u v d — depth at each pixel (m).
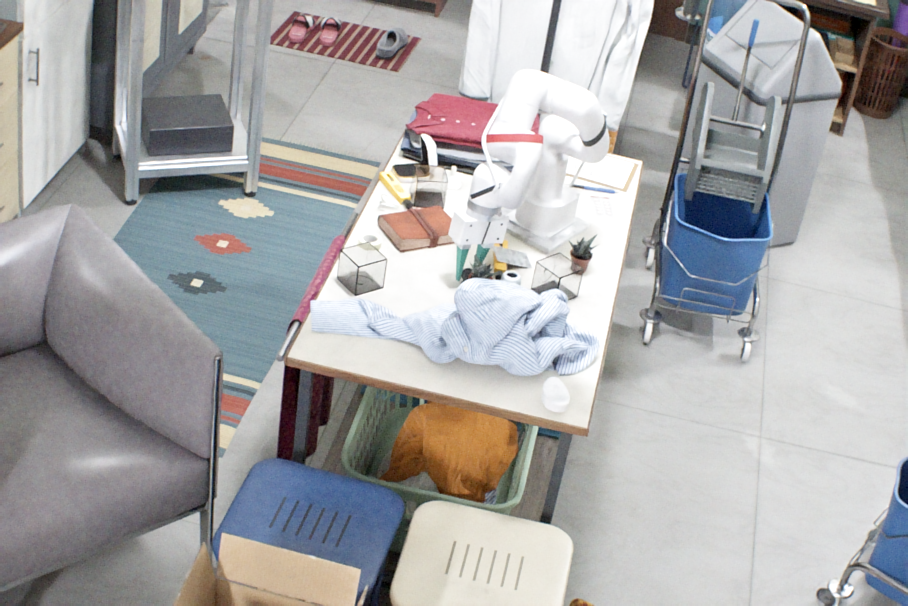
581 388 3.032
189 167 4.736
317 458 3.854
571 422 2.934
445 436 3.441
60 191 4.763
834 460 4.150
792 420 4.284
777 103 4.396
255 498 2.939
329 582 2.589
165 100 4.850
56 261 3.279
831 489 4.038
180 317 3.064
